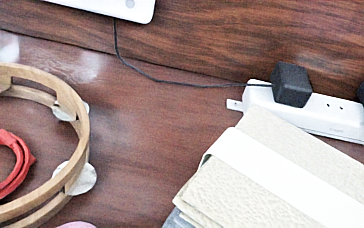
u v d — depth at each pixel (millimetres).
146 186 353
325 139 470
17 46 472
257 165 271
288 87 423
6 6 464
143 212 331
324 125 456
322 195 263
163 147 396
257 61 494
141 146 390
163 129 417
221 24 459
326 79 506
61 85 370
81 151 313
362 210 261
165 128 419
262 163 274
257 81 472
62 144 369
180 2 443
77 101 358
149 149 390
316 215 248
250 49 482
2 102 393
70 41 494
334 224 246
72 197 326
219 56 493
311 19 446
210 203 237
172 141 406
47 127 381
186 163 387
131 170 364
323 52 477
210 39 476
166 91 471
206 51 489
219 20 456
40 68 449
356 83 507
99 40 489
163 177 366
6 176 327
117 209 327
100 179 347
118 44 492
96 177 348
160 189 354
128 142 391
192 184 246
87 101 424
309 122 454
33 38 493
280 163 278
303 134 312
